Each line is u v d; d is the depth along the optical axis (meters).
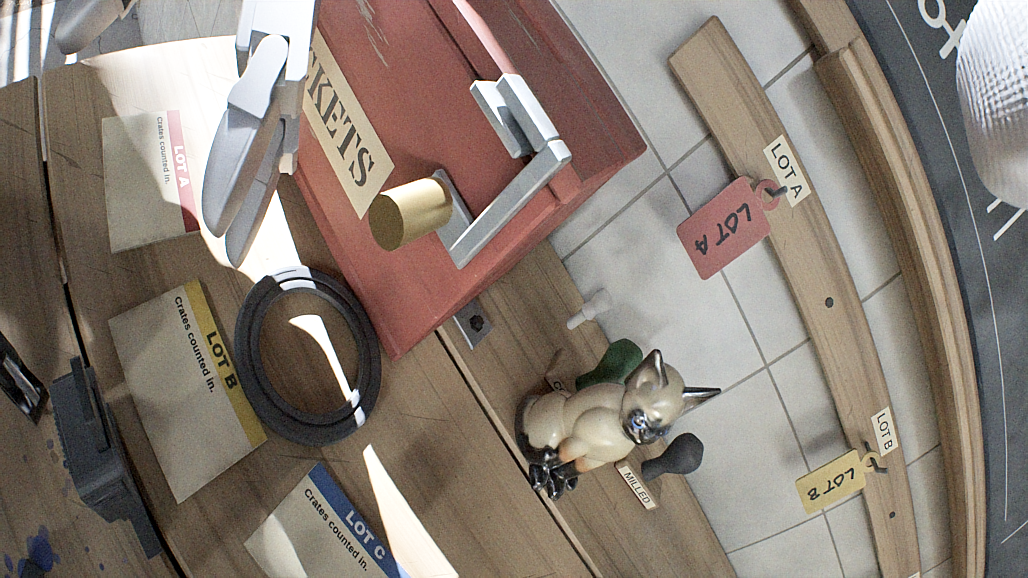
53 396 0.060
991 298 0.215
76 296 0.121
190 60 0.214
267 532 0.154
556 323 0.396
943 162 0.223
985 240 0.210
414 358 0.263
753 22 0.300
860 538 0.363
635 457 0.365
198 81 0.214
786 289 0.353
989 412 0.230
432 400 0.259
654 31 0.346
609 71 0.378
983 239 0.211
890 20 0.217
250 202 0.155
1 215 0.090
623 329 0.451
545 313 0.390
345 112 0.209
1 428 0.071
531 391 0.330
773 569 0.436
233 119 0.106
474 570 0.224
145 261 0.157
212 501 0.143
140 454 0.125
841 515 0.372
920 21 0.200
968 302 0.233
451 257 0.191
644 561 0.337
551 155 0.147
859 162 0.286
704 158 0.360
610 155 0.208
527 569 0.250
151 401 0.137
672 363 0.434
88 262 0.131
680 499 0.428
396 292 0.228
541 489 0.283
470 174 0.184
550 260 0.438
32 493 0.076
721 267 0.334
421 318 0.224
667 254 0.404
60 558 0.077
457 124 0.180
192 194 0.188
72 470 0.058
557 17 0.281
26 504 0.072
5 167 0.094
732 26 0.310
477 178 0.183
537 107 0.152
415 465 0.230
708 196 0.368
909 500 0.301
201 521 0.135
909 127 0.235
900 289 0.290
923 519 0.311
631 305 0.438
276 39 0.113
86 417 0.055
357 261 0.237
